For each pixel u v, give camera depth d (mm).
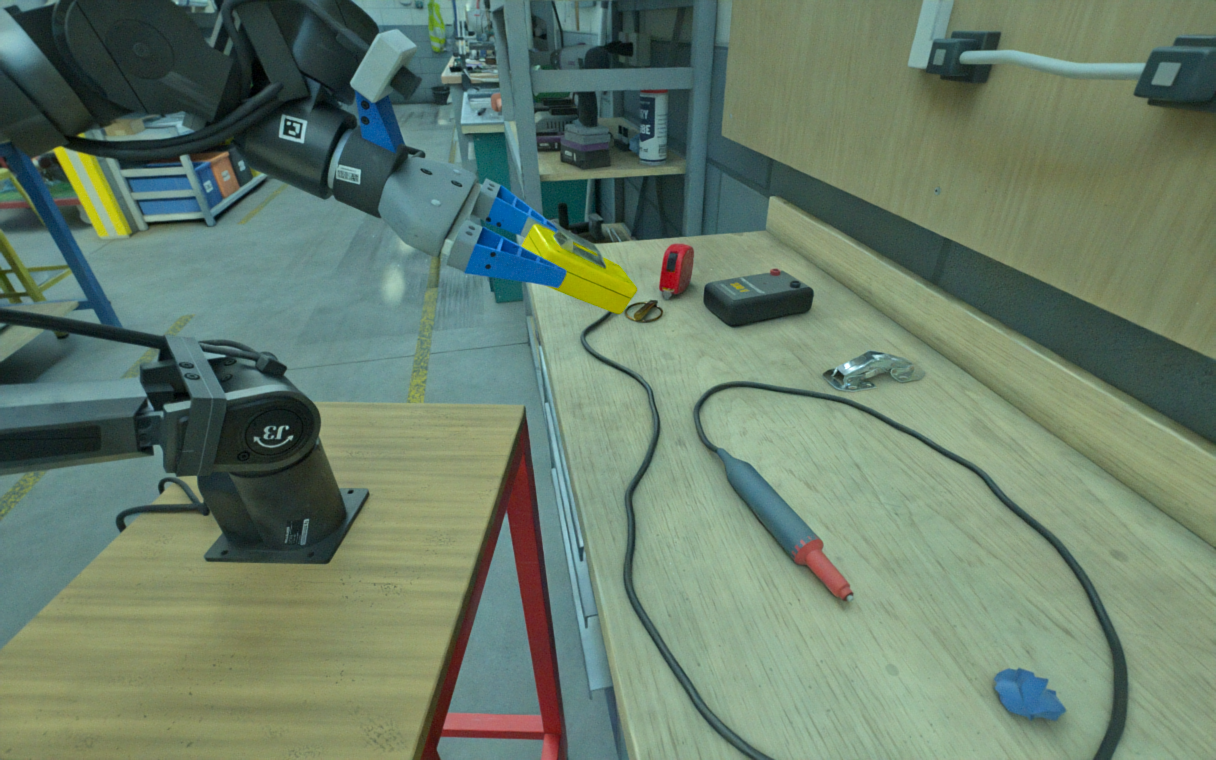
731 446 494
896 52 607
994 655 331
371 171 354
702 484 454
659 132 1288
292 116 336
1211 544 399
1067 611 356
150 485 1668
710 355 629
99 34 264
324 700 353
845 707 306
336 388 2109
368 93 334
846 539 405
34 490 1650
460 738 1078
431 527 473
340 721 342
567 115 1606
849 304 742
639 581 375
